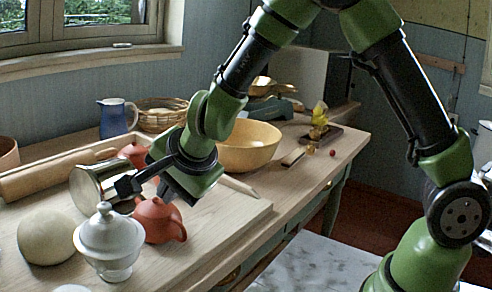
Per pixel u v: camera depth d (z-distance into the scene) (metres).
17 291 0.341
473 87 1.819
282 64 1.836
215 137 0.352
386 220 2.116
